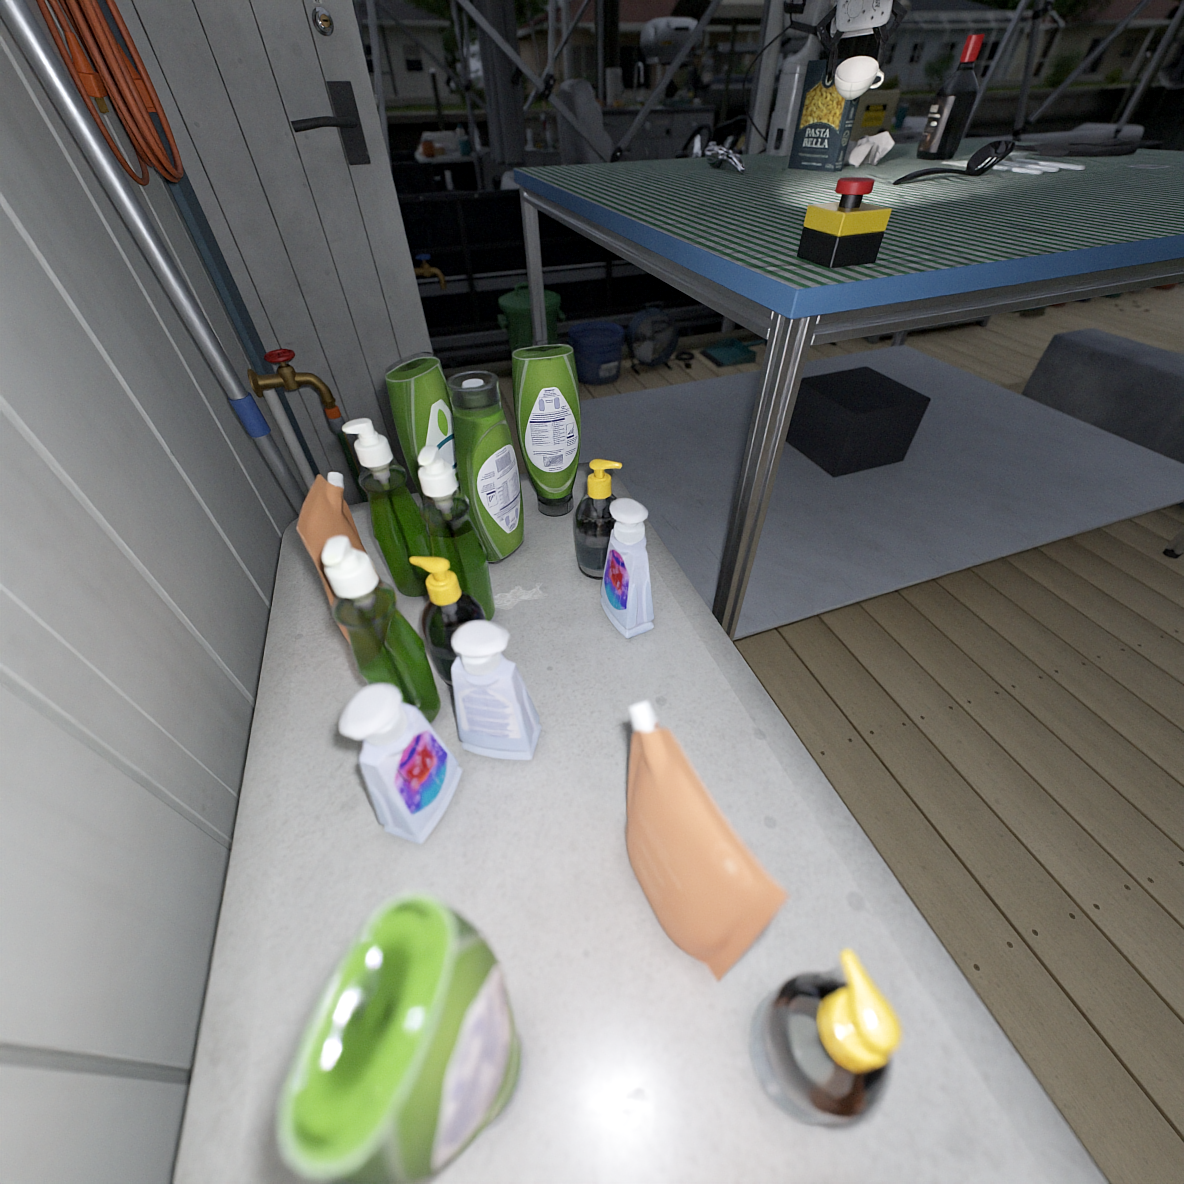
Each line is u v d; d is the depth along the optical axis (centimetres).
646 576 57.5
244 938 41.2
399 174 386.3
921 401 143.6
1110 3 4073.5
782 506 141.8
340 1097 17.4
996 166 123.5
